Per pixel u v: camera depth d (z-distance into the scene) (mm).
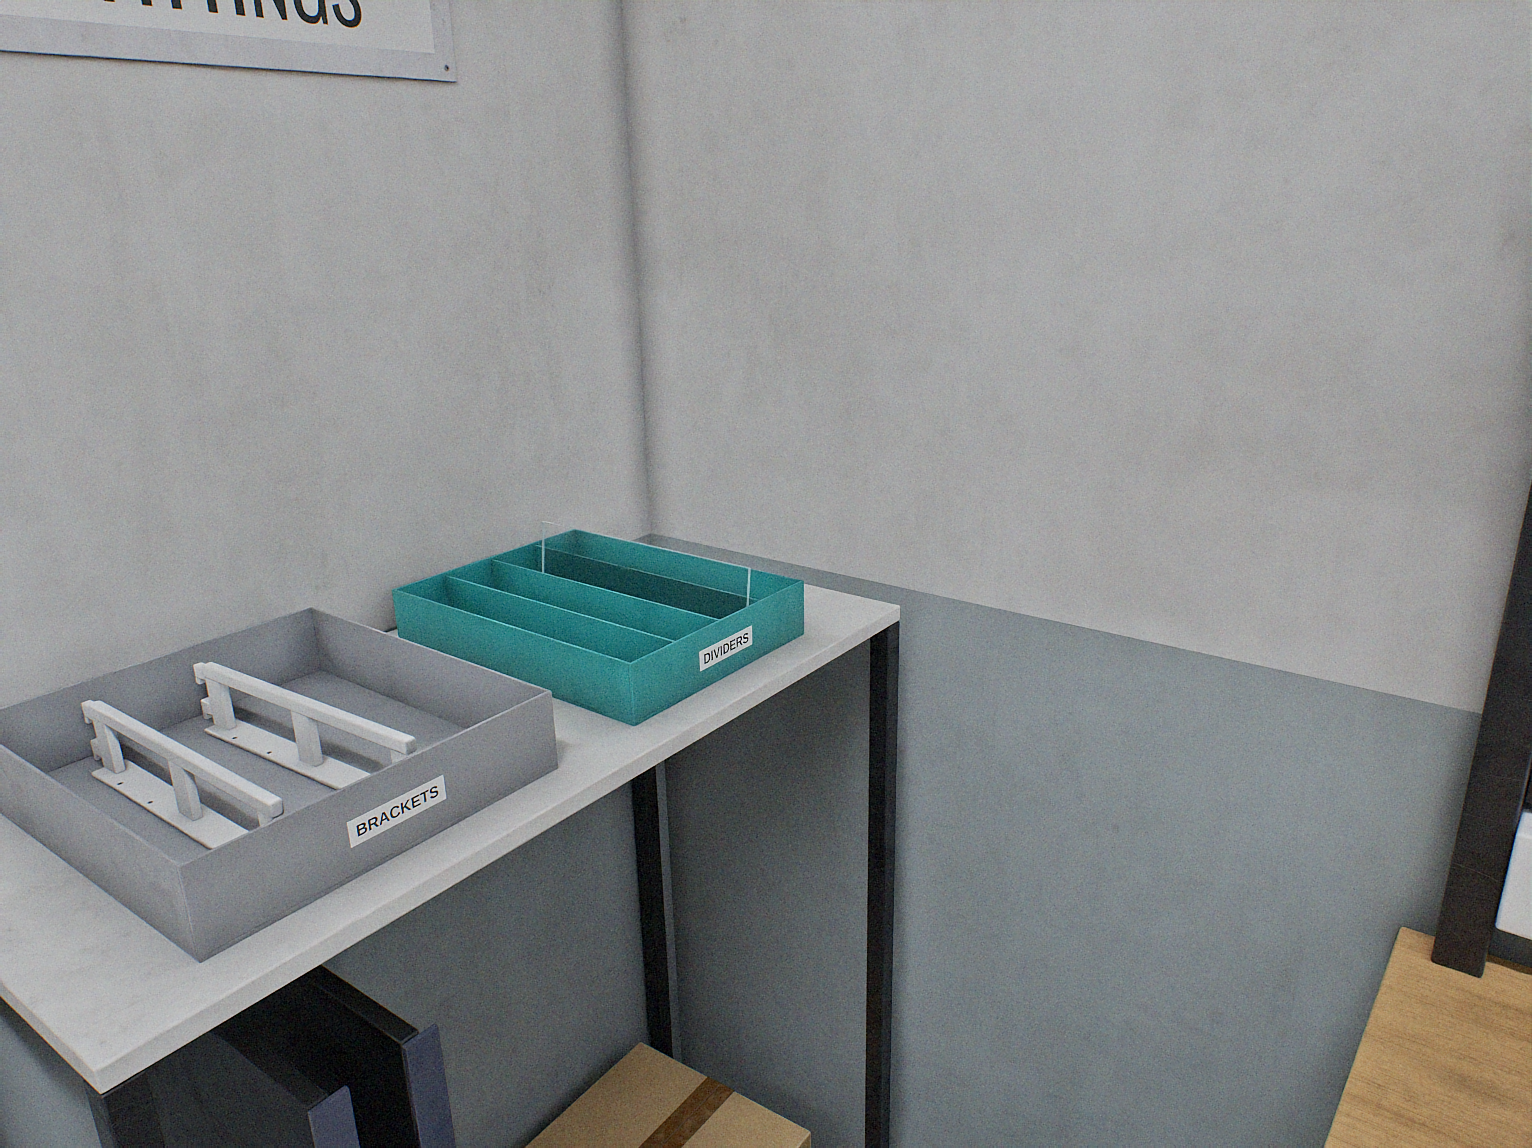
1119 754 1196
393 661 1021
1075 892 1279
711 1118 1510
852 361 1262
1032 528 1185
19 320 886
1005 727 1274
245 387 1042
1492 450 915
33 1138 1012
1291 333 981
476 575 1243
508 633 1059
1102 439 1111
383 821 785
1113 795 1214
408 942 1323
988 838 1332
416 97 1128
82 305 920
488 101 1197
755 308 1323
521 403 1310
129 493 976
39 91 868
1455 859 961
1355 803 1060
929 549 1270
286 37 1008
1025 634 1225
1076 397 1116
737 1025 1719
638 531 1513
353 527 1161
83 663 972
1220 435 1042
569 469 1390
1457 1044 905
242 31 977
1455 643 971
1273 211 963
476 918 1404
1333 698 1046
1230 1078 1224
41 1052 1004
